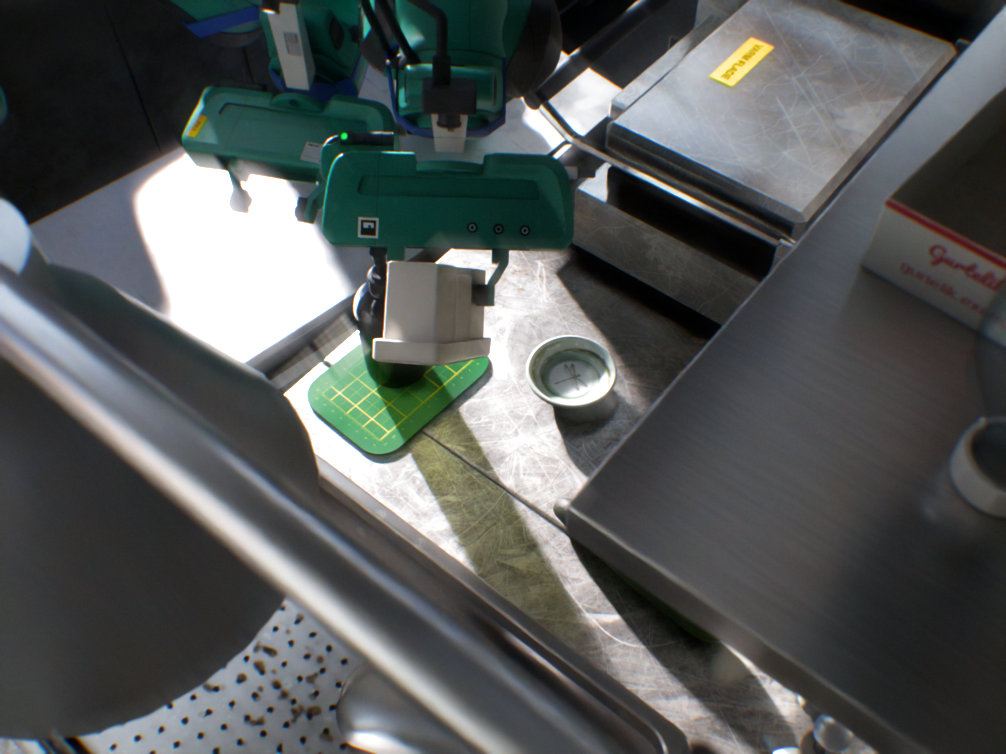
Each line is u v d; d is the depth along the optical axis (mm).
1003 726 298
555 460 992
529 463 991
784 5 1137
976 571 329
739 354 387
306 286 1305
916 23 1165
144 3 1913
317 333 1297
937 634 316
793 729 827
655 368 1059
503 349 1080
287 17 841
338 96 895
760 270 997
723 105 1031
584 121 1495
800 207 937
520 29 843
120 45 1924
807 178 961
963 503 344
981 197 435
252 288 1305
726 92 1044
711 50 1089
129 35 1923
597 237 1104
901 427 364
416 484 979
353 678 837
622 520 344
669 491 350
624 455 360
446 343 713
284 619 881
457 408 1033
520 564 924
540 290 1131
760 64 1071
